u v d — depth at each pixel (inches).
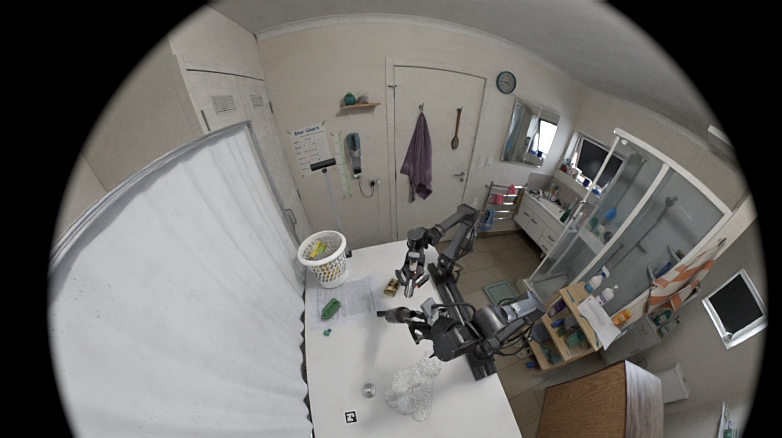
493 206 87.80
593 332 38.32
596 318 40.33
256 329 21.16
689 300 25.03
